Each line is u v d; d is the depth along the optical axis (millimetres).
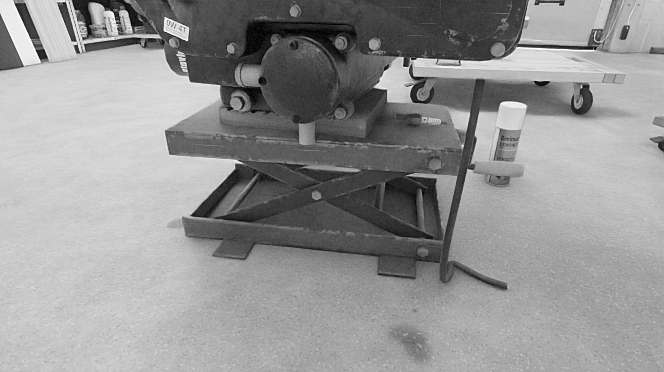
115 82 1759
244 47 436
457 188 429
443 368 429
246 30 428
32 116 1278
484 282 556
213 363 433
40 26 2157
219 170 900
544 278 565
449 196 790
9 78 1827
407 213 721
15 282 552
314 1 387
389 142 530
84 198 775
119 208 740
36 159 953
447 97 1536
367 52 392
